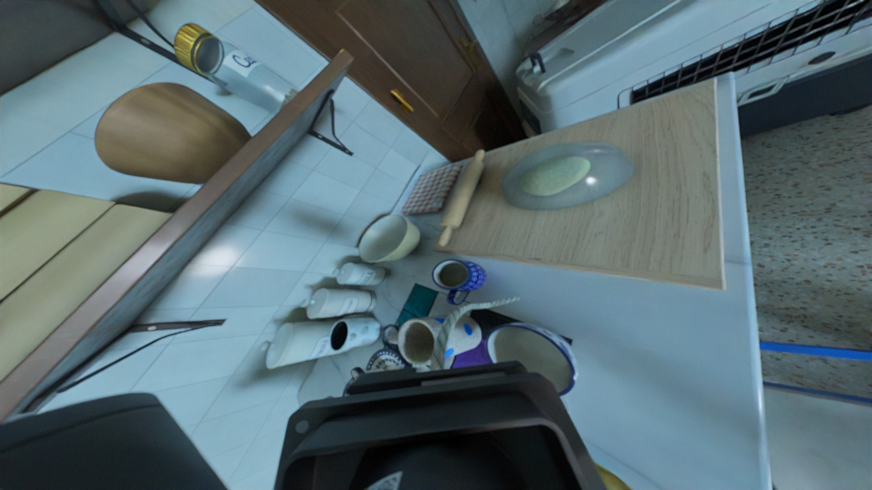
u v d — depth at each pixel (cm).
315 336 42.4
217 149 25.9
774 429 20.7
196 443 41.4
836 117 67.3
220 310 41.8
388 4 61.6
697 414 15.9
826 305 51.6
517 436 6.4
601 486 5.7
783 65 46.5
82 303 18.6
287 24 43.8
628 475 16.4
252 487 49.2
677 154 25.0
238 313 43.9
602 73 51.6
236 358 44.5
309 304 44.2
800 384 48.5
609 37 51.7
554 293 26.9
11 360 17.1
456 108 89.0
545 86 59.1
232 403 44.8
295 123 30.2
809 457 19.1
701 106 26.2
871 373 44.4
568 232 28.4
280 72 44.7
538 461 6.1
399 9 64.5
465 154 97.3
